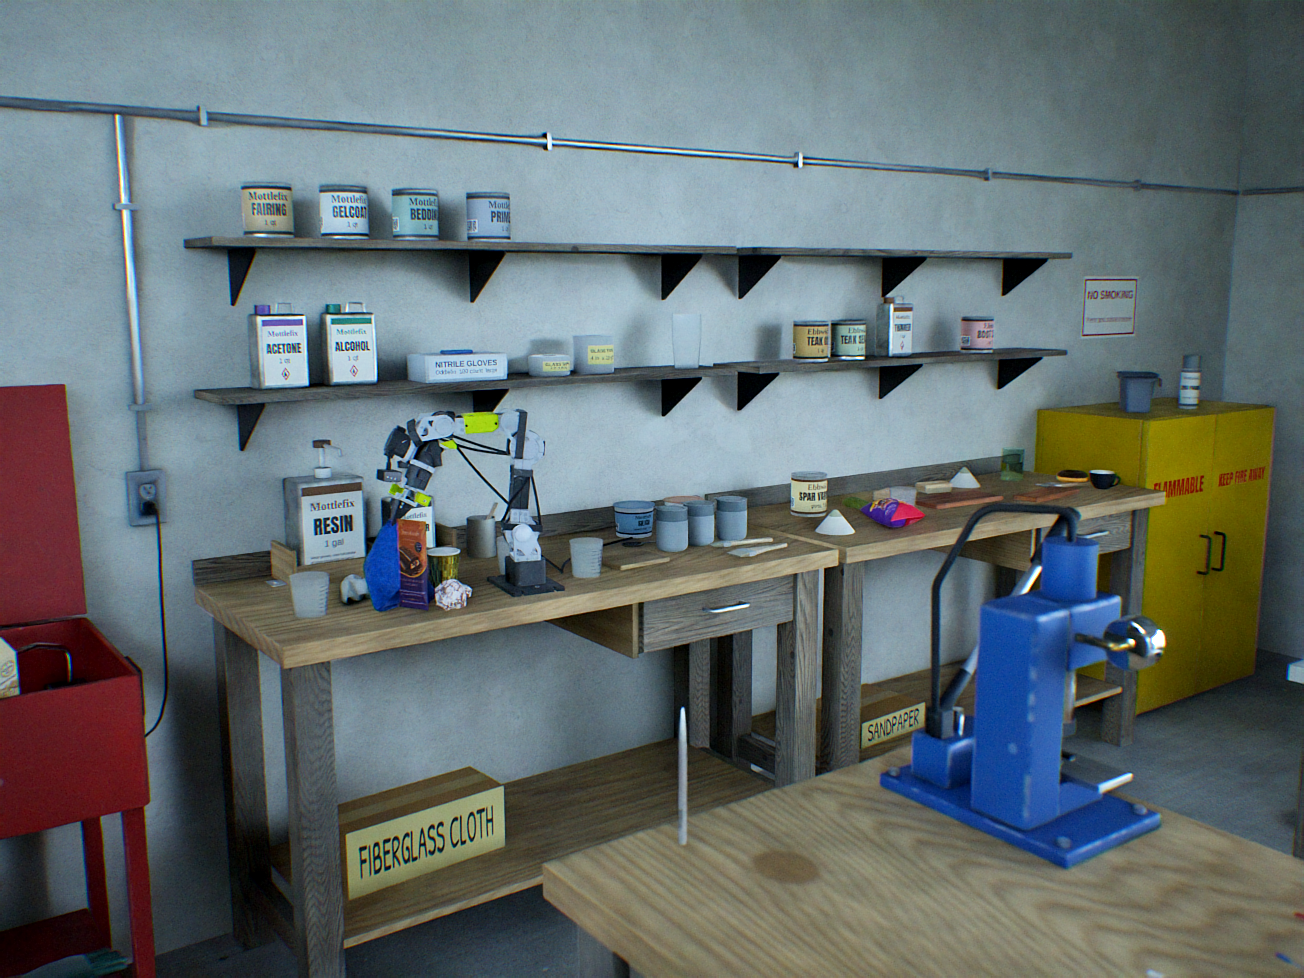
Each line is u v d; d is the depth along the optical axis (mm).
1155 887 1428
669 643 3018
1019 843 1523
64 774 2226
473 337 3224
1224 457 4594
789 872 1467
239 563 2917
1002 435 4555
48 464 2618
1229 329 5353
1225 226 5239
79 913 2732
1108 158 4702
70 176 2615
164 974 2870
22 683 2616
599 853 1518
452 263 3160
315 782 2505
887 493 3928
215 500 2888
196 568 2859
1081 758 1621
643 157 3459
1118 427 4374
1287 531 5235
